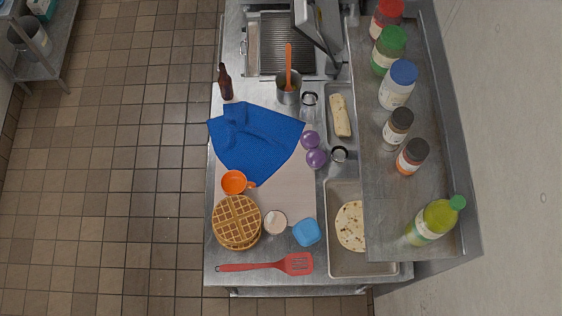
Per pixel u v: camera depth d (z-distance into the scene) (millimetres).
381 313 2070
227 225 1507
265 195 1701
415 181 1234
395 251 1156
